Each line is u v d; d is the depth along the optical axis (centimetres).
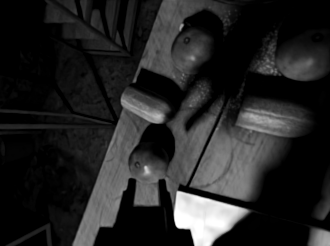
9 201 195.4
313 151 27.6
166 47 36.9
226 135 32.4
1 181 201.6
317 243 26.4
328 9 27.0
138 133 39.3
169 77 36.6
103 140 147.4
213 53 29.1
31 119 182.5
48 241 164.9
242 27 31.4
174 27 36.3
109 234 14.9
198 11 34.4
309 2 27.9
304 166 28.0
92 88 152.2
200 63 29.2
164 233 12.5
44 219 173.9
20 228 163.0
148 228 12.9
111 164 42.0
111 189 42.0
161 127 37.2
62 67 166.0
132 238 12.1
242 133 31.4
